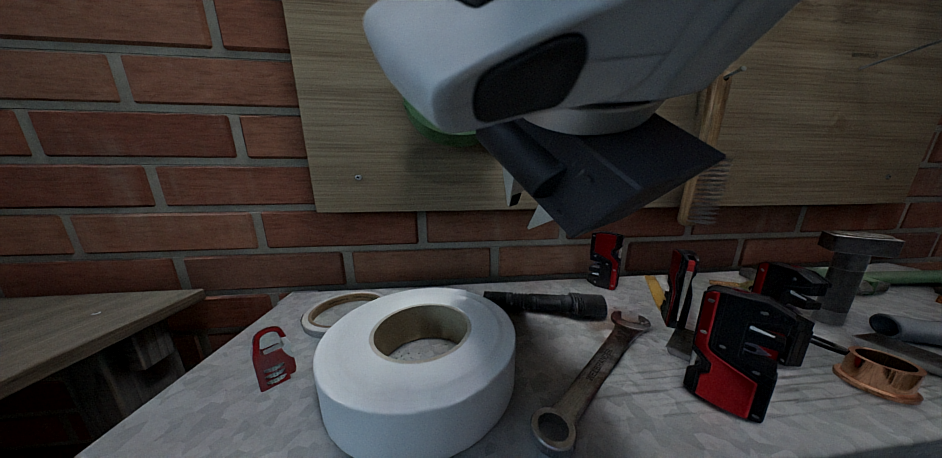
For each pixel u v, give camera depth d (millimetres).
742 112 360
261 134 324
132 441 156
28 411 381
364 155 317
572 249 417
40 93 290
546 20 53
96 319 268
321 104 298
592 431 162
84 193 317
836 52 353
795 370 213
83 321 264
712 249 447
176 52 296
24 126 297
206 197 336
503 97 65
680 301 261
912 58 369
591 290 369
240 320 382
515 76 60
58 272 338
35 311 284
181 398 187
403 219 372
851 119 382
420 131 289
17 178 306
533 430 154
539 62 59
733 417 171
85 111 300
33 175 307
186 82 302
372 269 387
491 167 339
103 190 319
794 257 473
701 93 346
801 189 403
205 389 195
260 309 381
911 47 364
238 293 375
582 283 394
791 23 336
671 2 52
